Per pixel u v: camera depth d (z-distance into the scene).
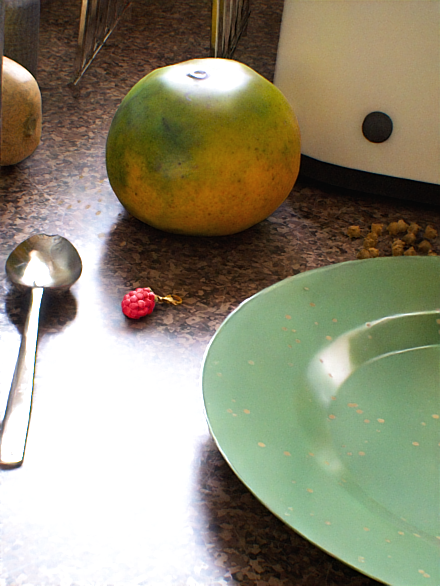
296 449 0.418
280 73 0.616
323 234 0.579
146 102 0.535
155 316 0.506
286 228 0.580
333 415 0.449
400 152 0.590
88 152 0.627
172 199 0.532
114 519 0.403
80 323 0.497
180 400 0.460
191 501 0.414
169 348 0.488
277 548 0.399
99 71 0.717
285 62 0.608
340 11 0.572
